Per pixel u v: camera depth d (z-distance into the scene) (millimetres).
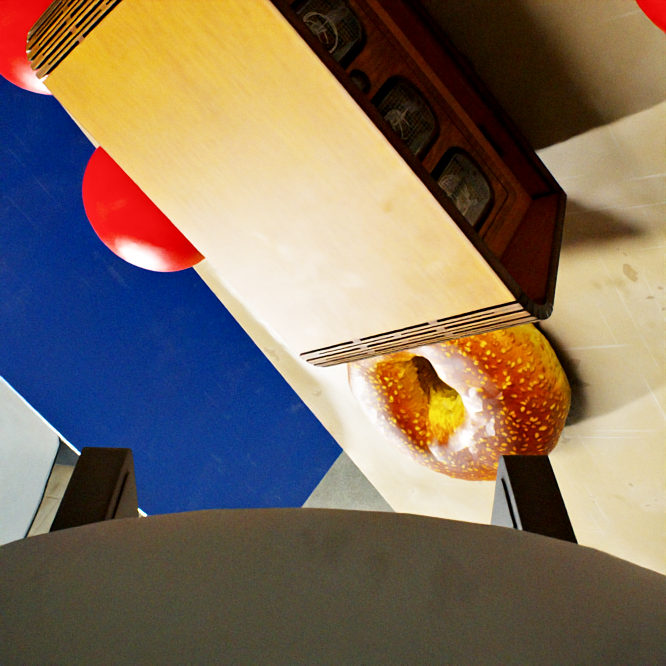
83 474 77
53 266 518
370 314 255
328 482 1646
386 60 248
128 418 543
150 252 345
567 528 72
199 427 568
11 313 505
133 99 238
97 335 533
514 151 270
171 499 556
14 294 505
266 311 281
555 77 262
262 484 590
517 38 259
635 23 236
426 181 209
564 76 260
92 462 79
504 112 266
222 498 575
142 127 245
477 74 275
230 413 580
